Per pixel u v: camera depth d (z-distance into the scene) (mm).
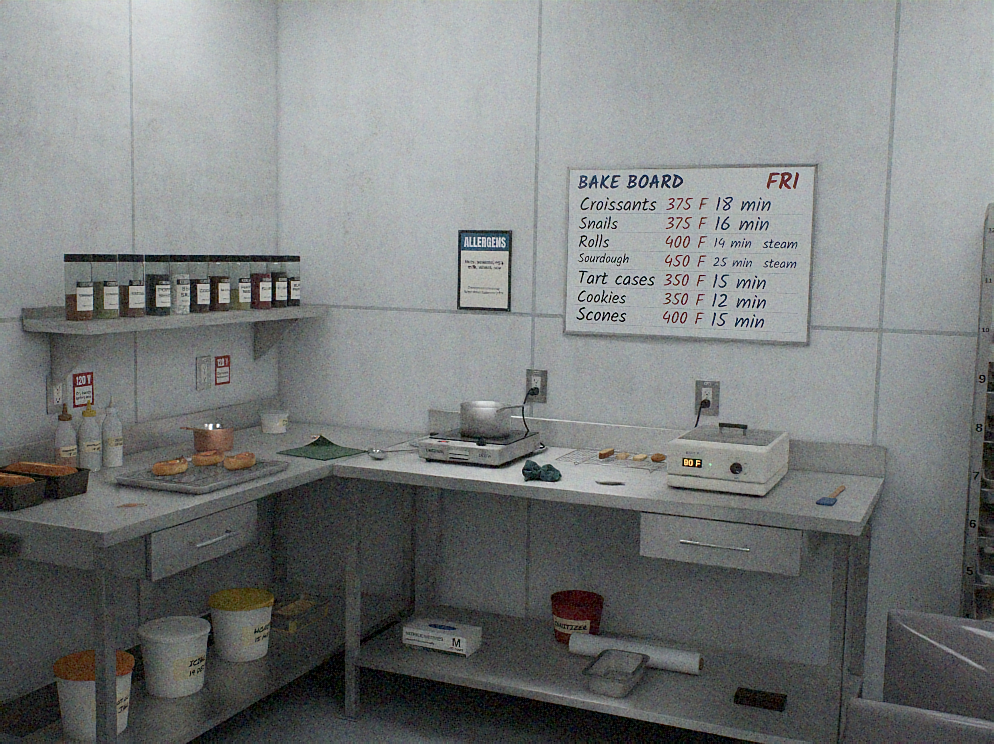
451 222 4278
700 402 3942
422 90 4279
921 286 3620
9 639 3456
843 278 3715
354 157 4425
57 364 3525
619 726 3831
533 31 4077
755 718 3378
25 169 3402
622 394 4062
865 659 3795
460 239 4261
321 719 3841
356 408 4523
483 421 3873
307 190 4526
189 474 3435
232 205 4322
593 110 4012
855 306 3708
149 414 3968
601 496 3378
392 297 4411
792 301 3780
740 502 3289
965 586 2980
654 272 3964
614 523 4118
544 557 4244
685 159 3893
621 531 4110
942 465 3642
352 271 4474
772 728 3309
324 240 4514
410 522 4377
